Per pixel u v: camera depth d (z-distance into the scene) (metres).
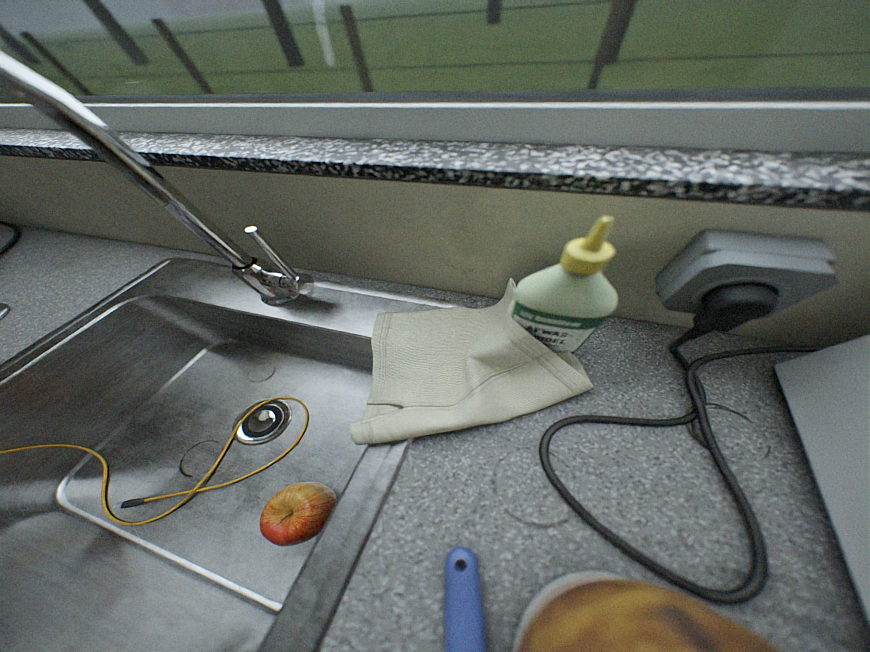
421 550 0.223
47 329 0.412
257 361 0.538
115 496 0.403
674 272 0.246
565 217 0.249
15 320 0.429
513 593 0.204
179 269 0.482
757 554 0.204
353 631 0.197
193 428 0.461
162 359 0.504
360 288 0.419
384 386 0.318
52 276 0.497
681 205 0.213
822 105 0.191
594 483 0.245
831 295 0.250
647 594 0.144
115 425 0.465
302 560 0.344
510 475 0.253
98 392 0.437
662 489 0.239
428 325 0.363
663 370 0.308
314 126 0.300
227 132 0.336
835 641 0.181
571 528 0.226
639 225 0.237
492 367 0.296
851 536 0.195
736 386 0.291
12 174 0.437
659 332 0.340
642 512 0.230
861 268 0.221
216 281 0.454
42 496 0.396
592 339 0.339
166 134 0.352
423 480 0.255
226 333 0.546
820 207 0.191
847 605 0.190
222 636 0.270
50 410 0.396
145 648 0.240
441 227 0.300
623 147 0.238
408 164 0.244
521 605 0.200
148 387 0.494
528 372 0.294
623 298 0.327
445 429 0.262
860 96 0.197
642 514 0.229
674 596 0.145
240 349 0.560
